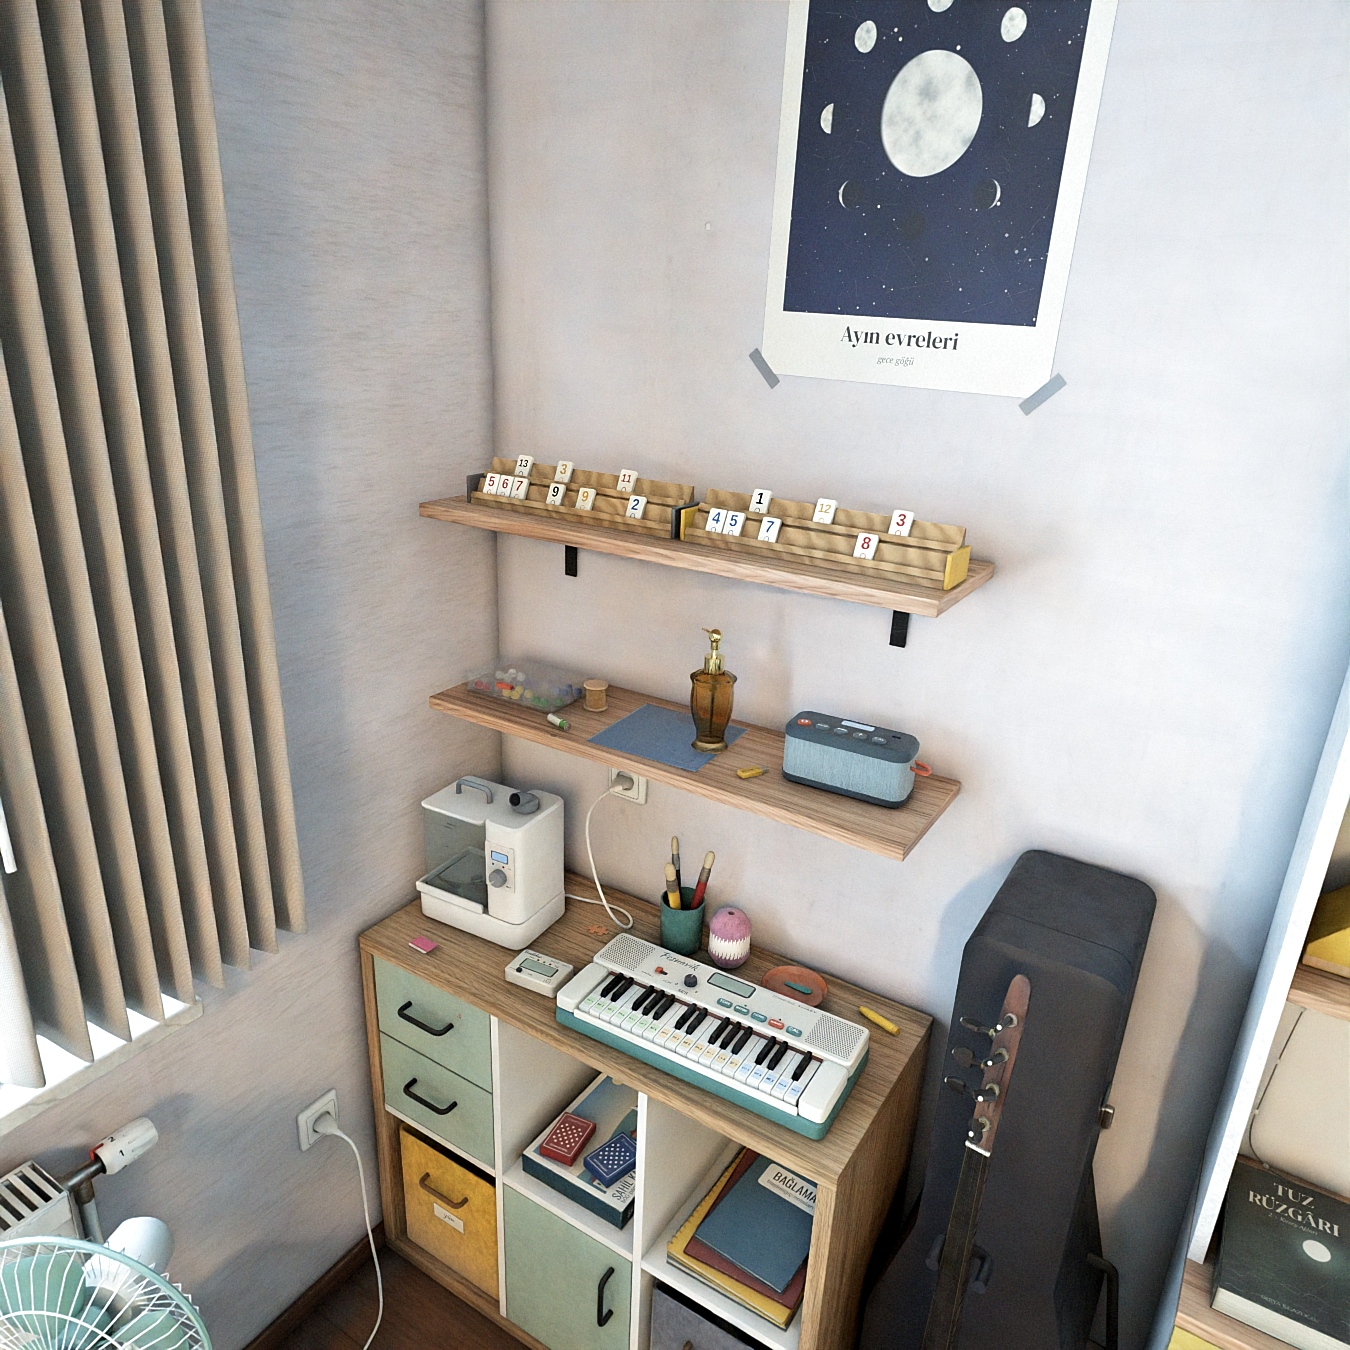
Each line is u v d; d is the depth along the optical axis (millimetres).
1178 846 1370
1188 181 1153
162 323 1086
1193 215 1159
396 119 1493
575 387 1695
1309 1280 1196
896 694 1534
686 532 1438
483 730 1983
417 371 1636
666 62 1448
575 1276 1734
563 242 1627
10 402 976
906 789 1416
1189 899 1383
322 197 1418
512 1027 1690
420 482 1695
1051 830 1462
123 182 1044
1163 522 1267
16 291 981
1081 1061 1215
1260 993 1205
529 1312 1846
